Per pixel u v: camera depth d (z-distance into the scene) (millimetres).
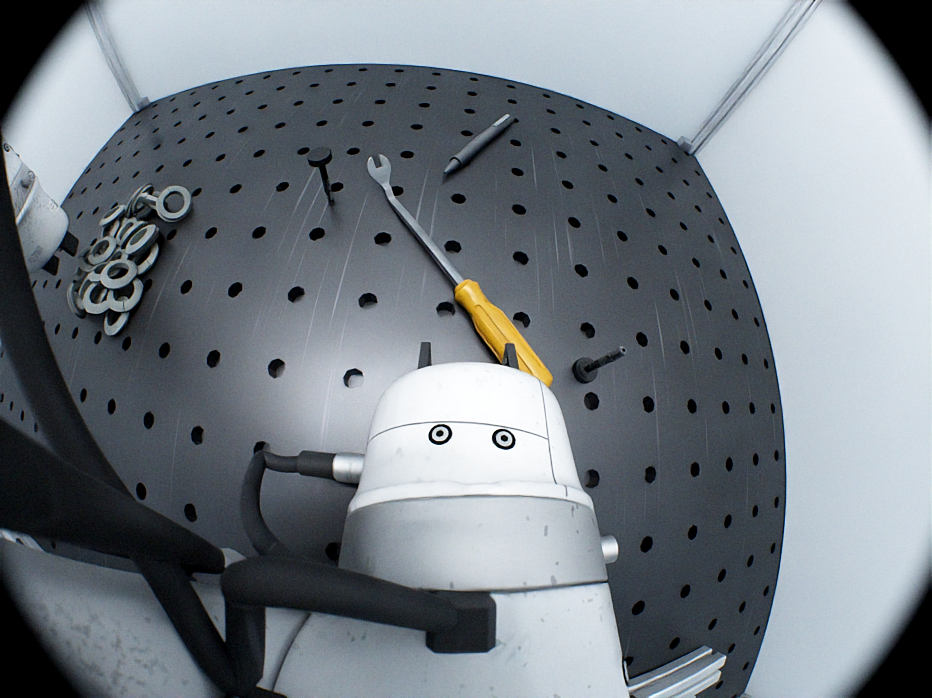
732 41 167
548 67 298
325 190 199
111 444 124
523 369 172
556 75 308
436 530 54
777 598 154
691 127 328
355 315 186
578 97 336
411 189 226
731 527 180
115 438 126
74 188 171
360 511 66
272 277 185
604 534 167
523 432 87
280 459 97
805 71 113
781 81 157
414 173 233
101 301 140
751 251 282
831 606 86
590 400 205
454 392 96
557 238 233
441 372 104
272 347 171
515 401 96
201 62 221
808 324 202
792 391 219
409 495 61
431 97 280
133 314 155
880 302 110
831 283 169
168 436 139
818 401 183
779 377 239
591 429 188
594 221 249
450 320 195
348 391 172
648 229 262
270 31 217
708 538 175
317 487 152
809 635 90
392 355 182
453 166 230
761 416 220
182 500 129
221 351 164
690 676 108
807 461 183
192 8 129
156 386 146
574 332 208
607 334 212
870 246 114
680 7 158
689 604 155
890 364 99
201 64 224
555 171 263
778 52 134
